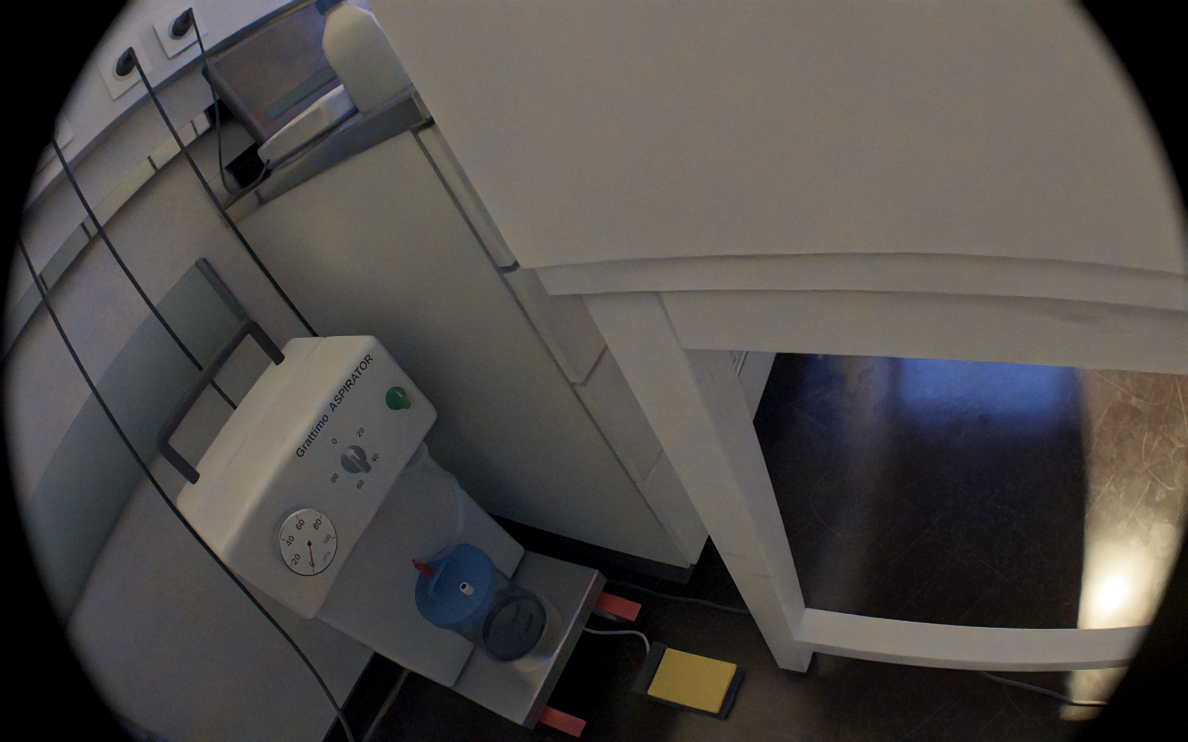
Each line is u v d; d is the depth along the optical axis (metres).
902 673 0.677
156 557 0.610
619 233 0.228
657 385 0.327
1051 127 0.108
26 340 0.411
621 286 0.261
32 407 0.424
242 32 0.625
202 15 0.529
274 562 0.452
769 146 0.169
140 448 0.588
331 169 0.495
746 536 0.432
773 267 0.214
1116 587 0.537
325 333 0.830
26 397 0.414
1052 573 0.640
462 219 0.473
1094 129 0.098
